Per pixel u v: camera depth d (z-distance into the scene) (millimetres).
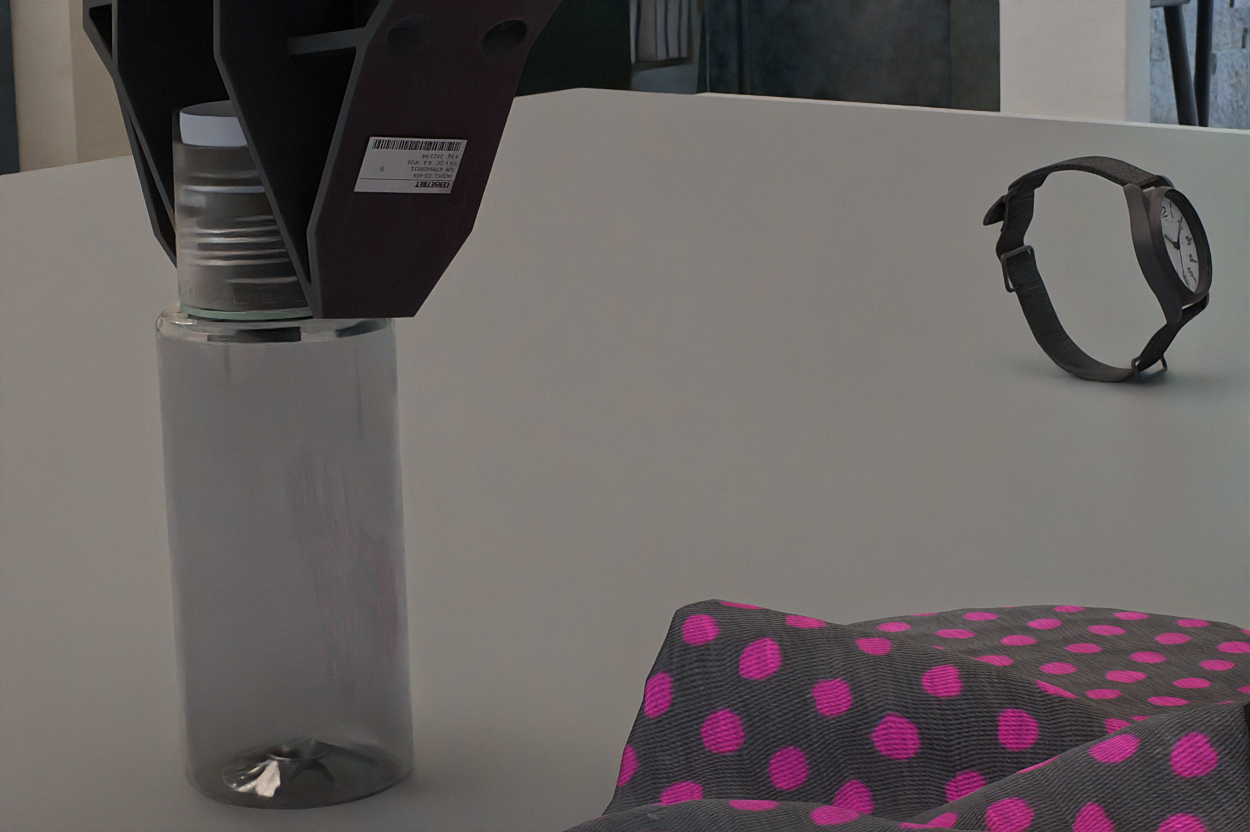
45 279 897
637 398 703
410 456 651
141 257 933
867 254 899
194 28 441
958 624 504
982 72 2404
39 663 505
